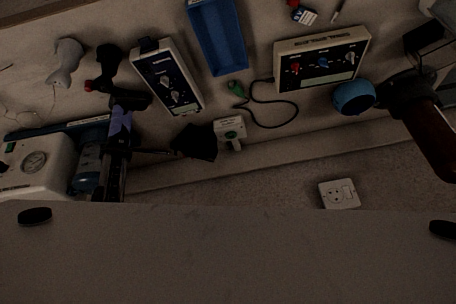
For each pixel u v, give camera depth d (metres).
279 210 0.063
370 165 0.774
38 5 0.510
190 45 0.515
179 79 0.538
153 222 0.055
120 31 0.472
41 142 0.641
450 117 0.797
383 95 0.710
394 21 0.519
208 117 0.728
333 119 0.808
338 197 0.708
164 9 0.446
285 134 0.855
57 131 0.660
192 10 0.450
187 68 0.558
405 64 0.630
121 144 0.515
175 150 0.806
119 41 0.489
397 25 0.528
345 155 0.809
